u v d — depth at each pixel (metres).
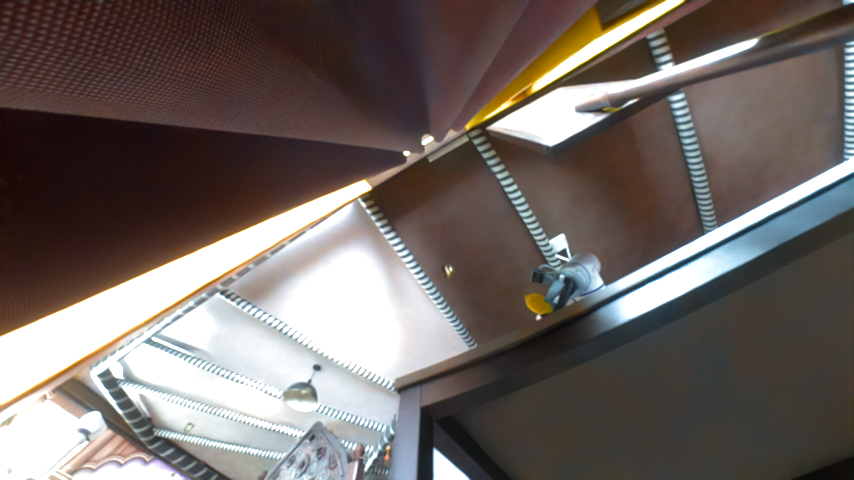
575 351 0.316
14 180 0.070
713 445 0.513
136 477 2.679
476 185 1.703
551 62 0.369
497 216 1.783
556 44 0.334
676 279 0.307
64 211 0.080
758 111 1.479
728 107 1.476
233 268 0.425
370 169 0.580
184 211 0.129
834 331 0.378
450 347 2.238
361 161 0.517
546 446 0.483
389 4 0.176
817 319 0.365
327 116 0.111
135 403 2.708
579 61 0.797
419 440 0.309
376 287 1.999
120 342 0.266
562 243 1.827
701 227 1.810
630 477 0.557
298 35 0.066
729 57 0.261
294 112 0.086
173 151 0.131
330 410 2.532
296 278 1.974
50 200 0.077
